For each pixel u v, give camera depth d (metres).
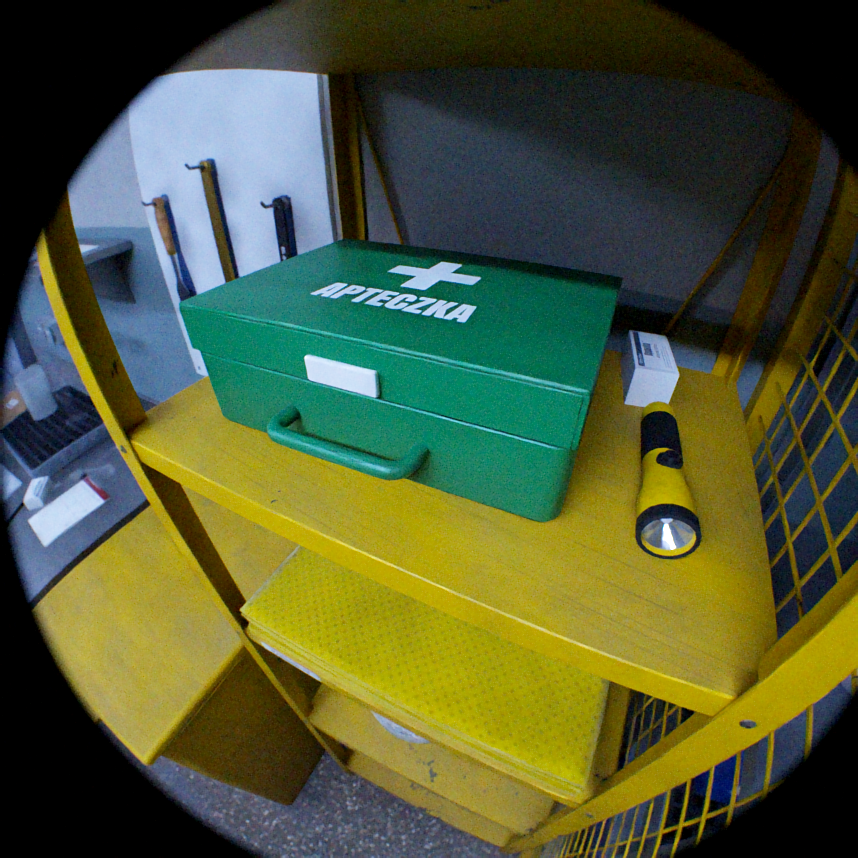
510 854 1.059
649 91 0.378
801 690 0.173
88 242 0.876
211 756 0.698
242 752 0.801
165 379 1.124
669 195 0.427
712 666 0.220
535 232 0.511
